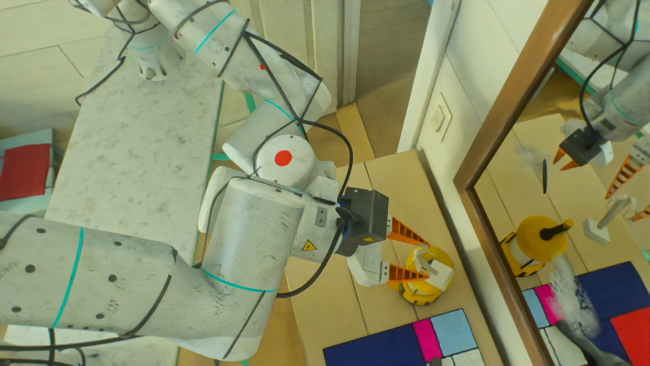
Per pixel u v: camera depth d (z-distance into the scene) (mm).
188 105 1324
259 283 528
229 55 758
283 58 809
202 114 1310
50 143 1951
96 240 457
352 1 1913
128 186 1212
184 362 1985
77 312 433
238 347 528
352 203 646
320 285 1075
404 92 2600
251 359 1986
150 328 478
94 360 987
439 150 1121
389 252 1107
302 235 634
